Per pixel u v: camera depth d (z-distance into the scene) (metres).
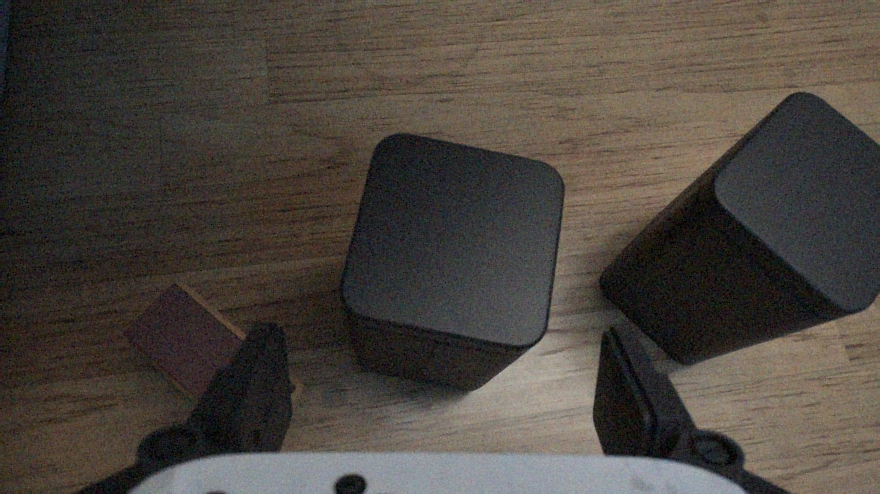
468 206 0.182
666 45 0.346
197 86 0.309
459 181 0.184
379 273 0.172
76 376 0.258
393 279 0.172
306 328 0.274
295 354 0.270
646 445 0.129
